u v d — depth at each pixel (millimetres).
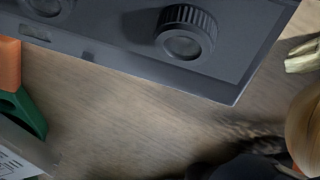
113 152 496
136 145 478
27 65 422
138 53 309
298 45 347
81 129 477
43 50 404
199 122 433
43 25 306
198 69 309
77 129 478
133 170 513
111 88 422
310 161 321
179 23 269
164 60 309
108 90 425
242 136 435
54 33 309
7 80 416
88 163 521
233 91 318
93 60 321
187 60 284
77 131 481
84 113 457
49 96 448
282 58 359
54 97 448
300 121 325
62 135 491
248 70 302
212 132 440
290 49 340
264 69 371
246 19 274
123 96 427
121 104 436
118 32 299
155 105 428
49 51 403
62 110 460
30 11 277
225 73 307
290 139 334
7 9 301
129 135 468
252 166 110
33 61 416
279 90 384
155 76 321
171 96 415
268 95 391
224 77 310
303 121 323
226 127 431
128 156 496
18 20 306
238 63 299
